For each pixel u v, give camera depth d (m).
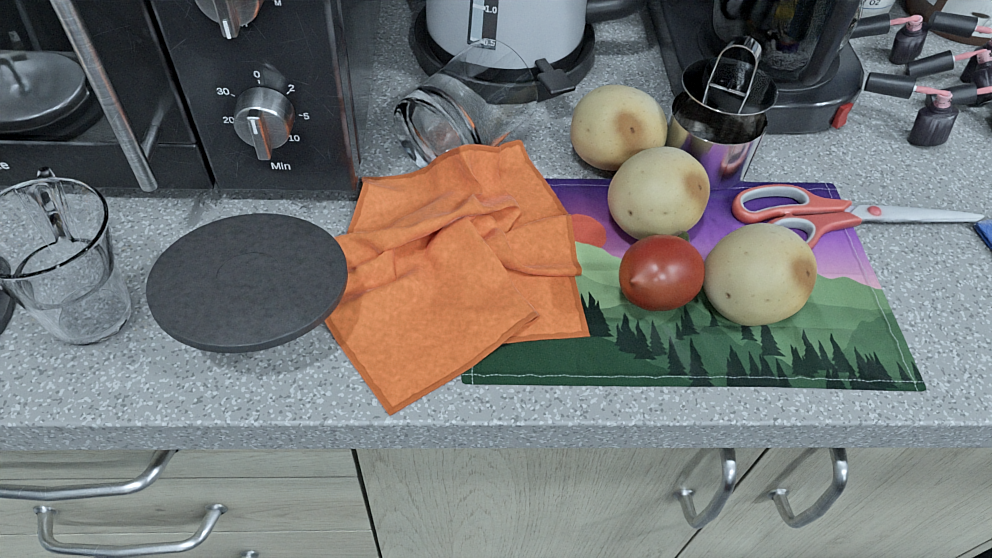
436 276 0.542
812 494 0.701
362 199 0.577
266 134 0.490
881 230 0.599
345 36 0.503
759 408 0.491
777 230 0.500
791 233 0.502
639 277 0.481
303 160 0.546
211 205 0.580
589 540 0.800
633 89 0.594
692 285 0.492
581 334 0.518
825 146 0.660
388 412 0.474
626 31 0.758
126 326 0.507
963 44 0.771
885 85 0.640
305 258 0.494
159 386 0.479
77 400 0.470
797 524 0.647
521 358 0.505
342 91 0.500
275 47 0.467
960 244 0.593
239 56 0.472
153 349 0.496
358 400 0.480
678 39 0.691
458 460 0.616
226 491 0.659
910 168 0.647
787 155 0.650
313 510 0.704
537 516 0.733
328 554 0.817
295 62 0.476
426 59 0.680
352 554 0.819
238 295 0.465
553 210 0.591
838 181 0.632
